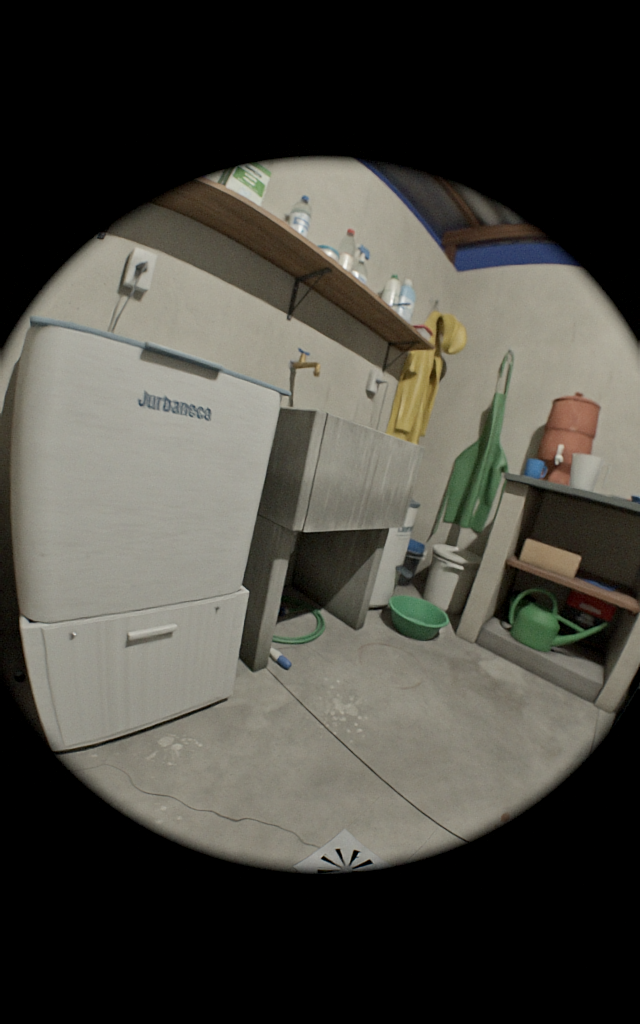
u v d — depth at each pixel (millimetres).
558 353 1629
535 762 805
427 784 716
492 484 1860
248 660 1029
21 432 403
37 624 477
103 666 574
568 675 1202
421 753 815
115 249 776
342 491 963
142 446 519
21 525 436
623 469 1429
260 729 801
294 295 1242
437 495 2172
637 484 1381
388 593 1628
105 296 813
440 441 2157
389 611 1674
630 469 1404
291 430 872
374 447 1010
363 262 1315
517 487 1362
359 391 1689
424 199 1761
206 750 700
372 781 707
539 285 1662
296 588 1689
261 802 604
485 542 1945
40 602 473
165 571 620
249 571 1024
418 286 1775
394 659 1253
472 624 1494
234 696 895
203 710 817
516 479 1331
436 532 2175
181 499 598
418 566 2267
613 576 1458
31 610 472
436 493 2177
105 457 483
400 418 1926
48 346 380
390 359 1790
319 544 1569
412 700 1031
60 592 490
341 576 1466
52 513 451
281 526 913
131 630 599
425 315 1902
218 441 613
